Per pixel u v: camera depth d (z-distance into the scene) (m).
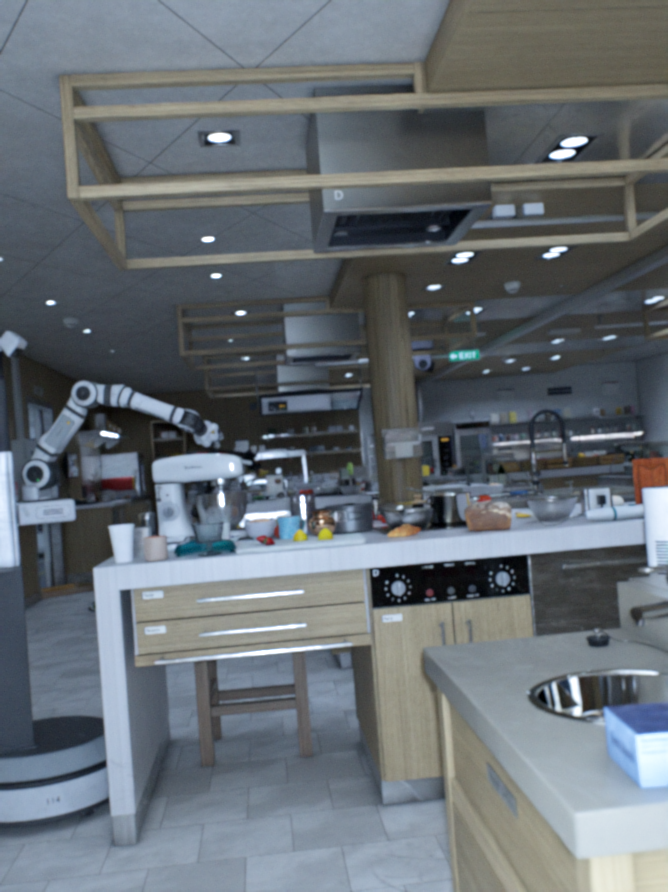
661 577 1.942
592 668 1.598
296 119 3.513
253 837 2.896
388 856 2.683
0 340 3.473
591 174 3.144
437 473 14.393
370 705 3.221
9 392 8.659
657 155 3.893
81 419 3.370
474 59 2.849
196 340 8.211
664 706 1.137
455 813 1.774
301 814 3.056
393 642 3.033
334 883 2.537
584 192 4.460
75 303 6.802
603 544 3.076
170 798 3.302
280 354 10.790
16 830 3.109
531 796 1.140
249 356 10.512
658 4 2.580
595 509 3.184
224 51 2.896
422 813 2.985
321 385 10.825
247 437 14.880
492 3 2.500
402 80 3.225
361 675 3.473
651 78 3.108
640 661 1.622
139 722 3.143
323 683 4.846
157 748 3.552
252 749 3.803
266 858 2.733
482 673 1.623
